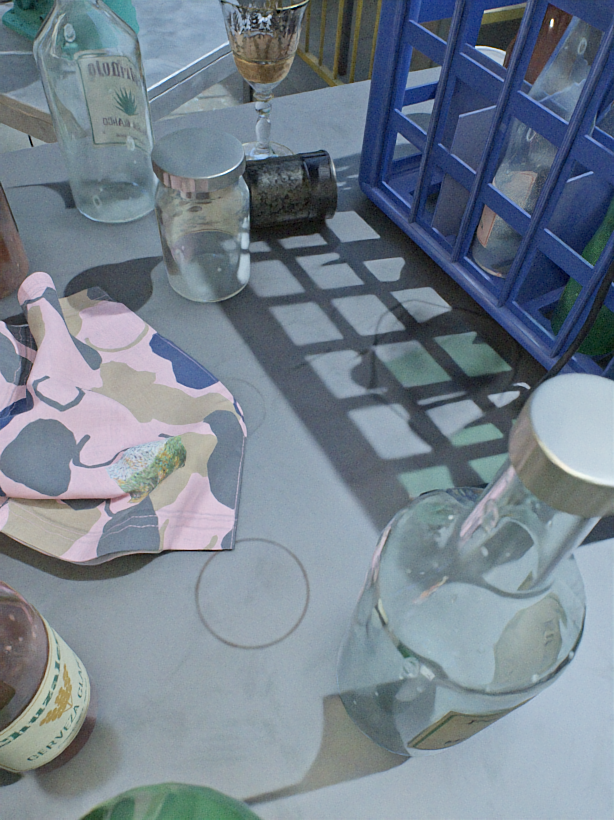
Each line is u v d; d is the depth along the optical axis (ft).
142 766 1.052
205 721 1.100
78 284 1.751
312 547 1.311
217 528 1.316
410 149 2.265
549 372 1.545
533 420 0.499
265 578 1.265
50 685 0.838
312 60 7.554
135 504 1.325
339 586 1.263
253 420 1.500
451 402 1.565
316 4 9.808
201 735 1.086
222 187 1.451
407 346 1.671
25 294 1.542
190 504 1.299
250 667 1.160
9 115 2.860
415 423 1.520
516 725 1.121
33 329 1.464
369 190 1.989
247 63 1.820
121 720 1.094
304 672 1.159
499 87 1.413
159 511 1.214
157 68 2.978
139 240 1.879
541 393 0.516
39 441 1.292
